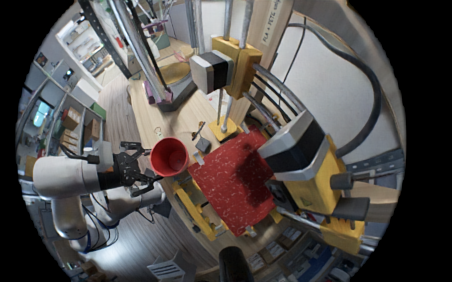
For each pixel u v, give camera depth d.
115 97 1.462
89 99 1.274
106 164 0.089
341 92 0.130
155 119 0.389
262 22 0.064
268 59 0.101
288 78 0.283
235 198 0.207
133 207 0.229
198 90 0.433
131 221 0.809
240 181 0.219
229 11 0.051
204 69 0.088
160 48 0.615
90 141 0.844
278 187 0.080
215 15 0.291
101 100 1.491
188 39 0.635
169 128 0.374
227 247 0.226
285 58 0.239
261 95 0.288
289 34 0.160
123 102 1.390
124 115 1.290
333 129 0.207
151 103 0.383
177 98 0.353
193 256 0.703
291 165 0.053
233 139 0.252
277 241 0.673
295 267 0.302
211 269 0.616
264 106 0.339
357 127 0.113
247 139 0.252
